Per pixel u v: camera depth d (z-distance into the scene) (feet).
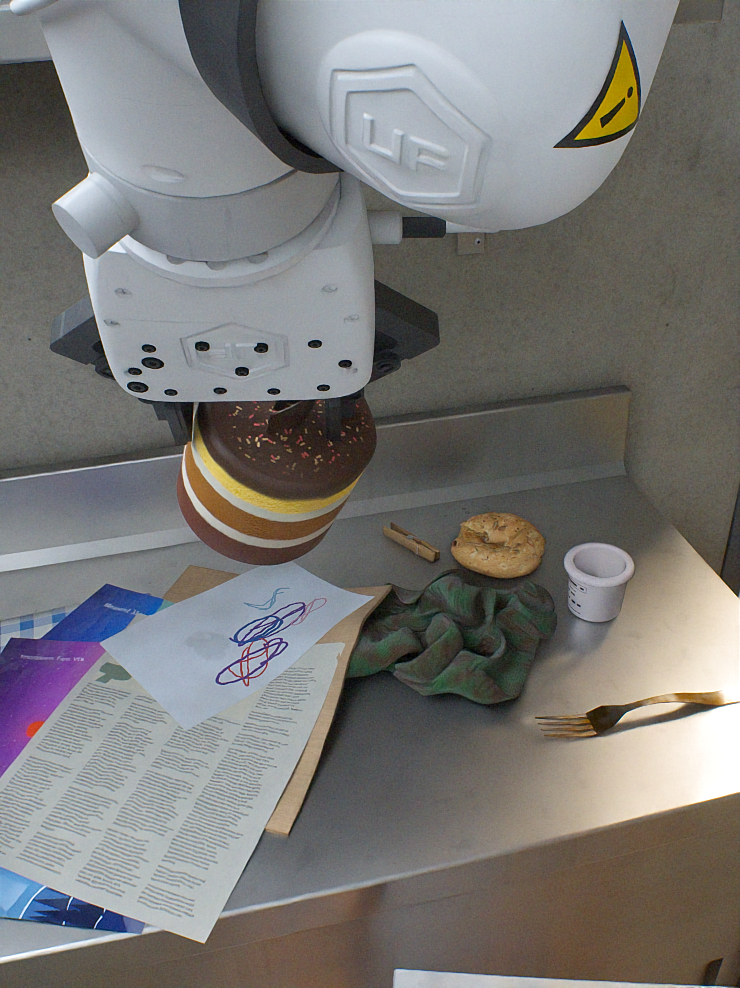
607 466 3.628
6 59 1.668
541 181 0.564
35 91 2.584
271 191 0.846
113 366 1.178
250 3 0.534
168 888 2.159
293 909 2.147
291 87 0.597
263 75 0.604
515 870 2.272
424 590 2.905
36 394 3.033
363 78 0.542
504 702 2.639
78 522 3.224
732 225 3.317
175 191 0.821
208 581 3.113
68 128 2.654
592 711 2.582
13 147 2.644
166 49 0.650
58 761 2.464
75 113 0.801
